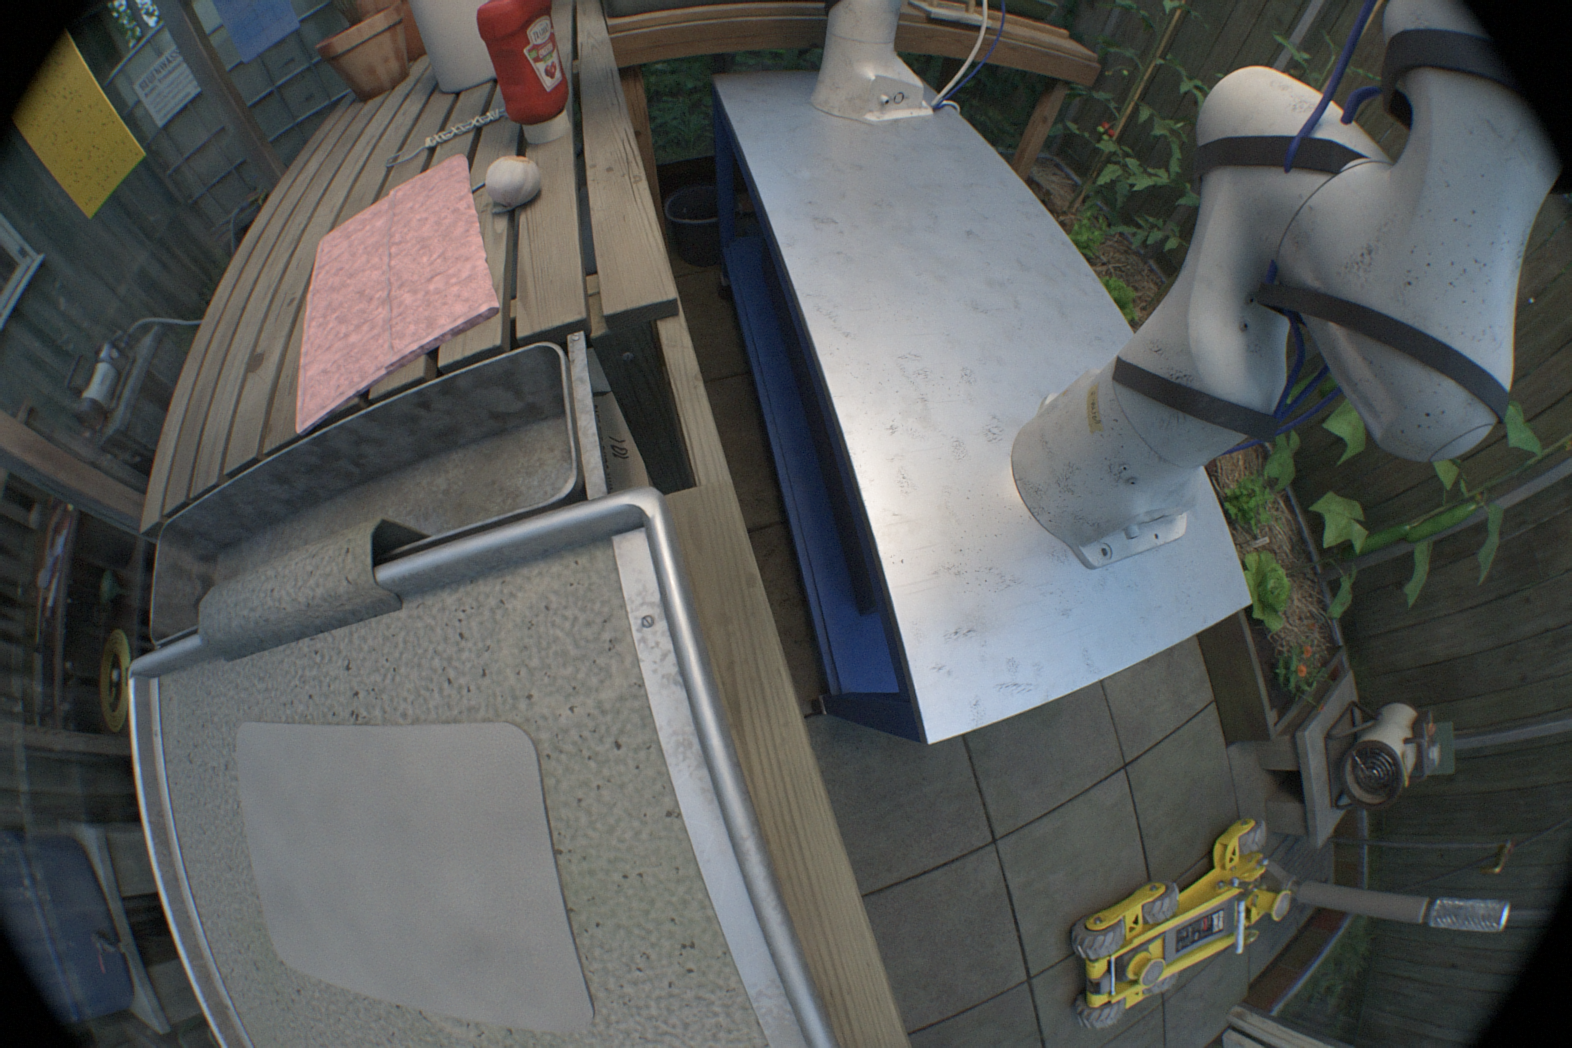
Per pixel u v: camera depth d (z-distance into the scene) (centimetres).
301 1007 11.9
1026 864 86.1
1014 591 38.8
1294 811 75.7
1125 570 39.8
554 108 33.7
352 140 42.2
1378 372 9.9
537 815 18.5
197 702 17.8
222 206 88.2
